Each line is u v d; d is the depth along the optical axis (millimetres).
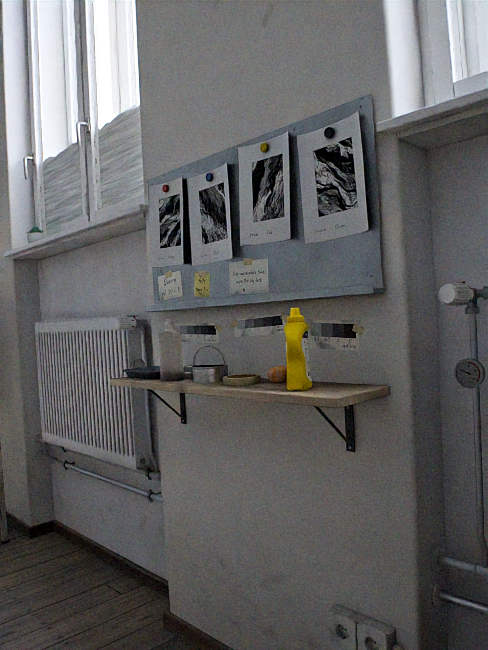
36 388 2962
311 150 1372
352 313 1329
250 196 1538
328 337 1385
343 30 1300
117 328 2044
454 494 1306
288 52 1429
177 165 1801
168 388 1550
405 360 1231
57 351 2631
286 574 1535
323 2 1337
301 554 1490
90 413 2416
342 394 1167
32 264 2965
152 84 1882
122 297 2357
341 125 1305
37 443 2949
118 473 2465
